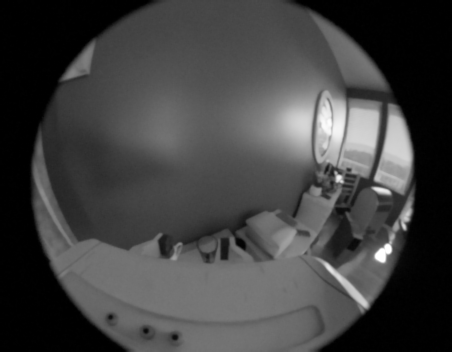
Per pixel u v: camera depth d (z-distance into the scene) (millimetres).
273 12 262
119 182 300
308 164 1003
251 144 528
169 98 295
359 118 1490
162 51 216
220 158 469
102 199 279
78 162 205
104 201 285
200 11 179
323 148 1166
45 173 108
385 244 838
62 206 190
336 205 1990
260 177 648
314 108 760
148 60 211
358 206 1264
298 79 546
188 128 363
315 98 728
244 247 421
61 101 110
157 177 365
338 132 1535
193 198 469
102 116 210
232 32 271
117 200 311
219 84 352
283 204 963
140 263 56
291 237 493
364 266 748
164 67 245
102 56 130
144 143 307
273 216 629
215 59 303
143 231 396
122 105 232
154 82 252
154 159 341
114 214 315
